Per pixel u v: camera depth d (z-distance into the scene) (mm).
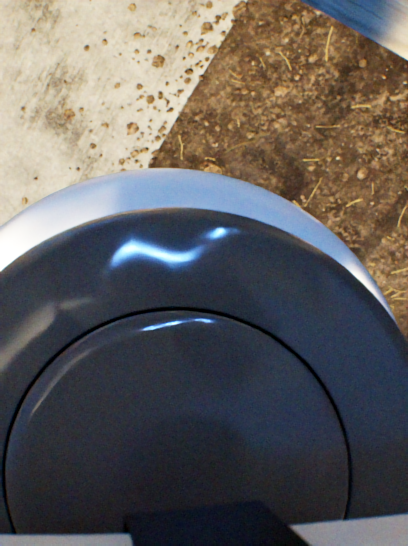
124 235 89
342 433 86
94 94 1410
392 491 87
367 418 88
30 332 86
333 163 1481
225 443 85
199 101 1414
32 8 1303
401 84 1361
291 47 1331
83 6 1297
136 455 84
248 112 1422
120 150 1486
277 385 86
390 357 89
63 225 161
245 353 86
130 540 59
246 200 165
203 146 1475
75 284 87
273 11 1290
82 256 88
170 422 85
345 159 1474
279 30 1313
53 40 1342
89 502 83
